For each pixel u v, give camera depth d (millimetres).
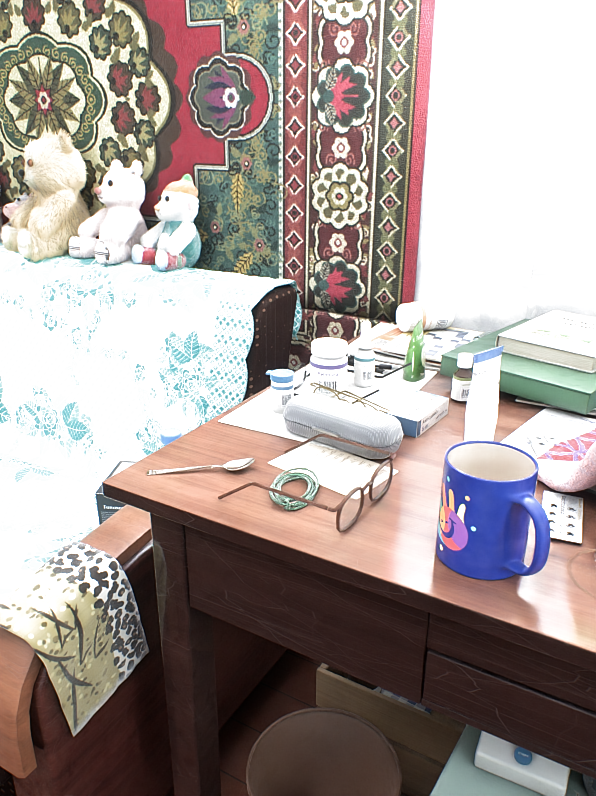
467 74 1187
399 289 1369
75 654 859
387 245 1351
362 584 622
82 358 1521
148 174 1593
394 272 1362
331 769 1119
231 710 1280
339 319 1460
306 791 1131
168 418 1418
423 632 654
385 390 1033
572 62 1102
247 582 757
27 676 824
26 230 1576
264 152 1422
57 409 1575
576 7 1075
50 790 898
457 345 1198
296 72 1332
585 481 697
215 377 1348
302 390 1030
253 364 1322
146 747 1056
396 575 612
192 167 1524
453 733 1139
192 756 918
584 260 1189
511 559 598
